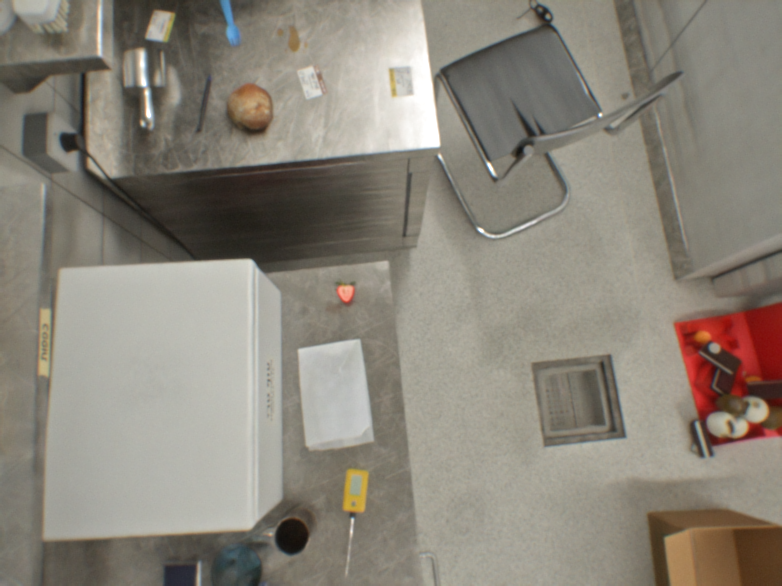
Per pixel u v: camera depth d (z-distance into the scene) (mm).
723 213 1763
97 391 856
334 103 1233
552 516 1895
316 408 1060
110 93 1237
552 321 2040
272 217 1524
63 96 1160
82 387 857
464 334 2028
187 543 1038
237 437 842
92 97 1178
